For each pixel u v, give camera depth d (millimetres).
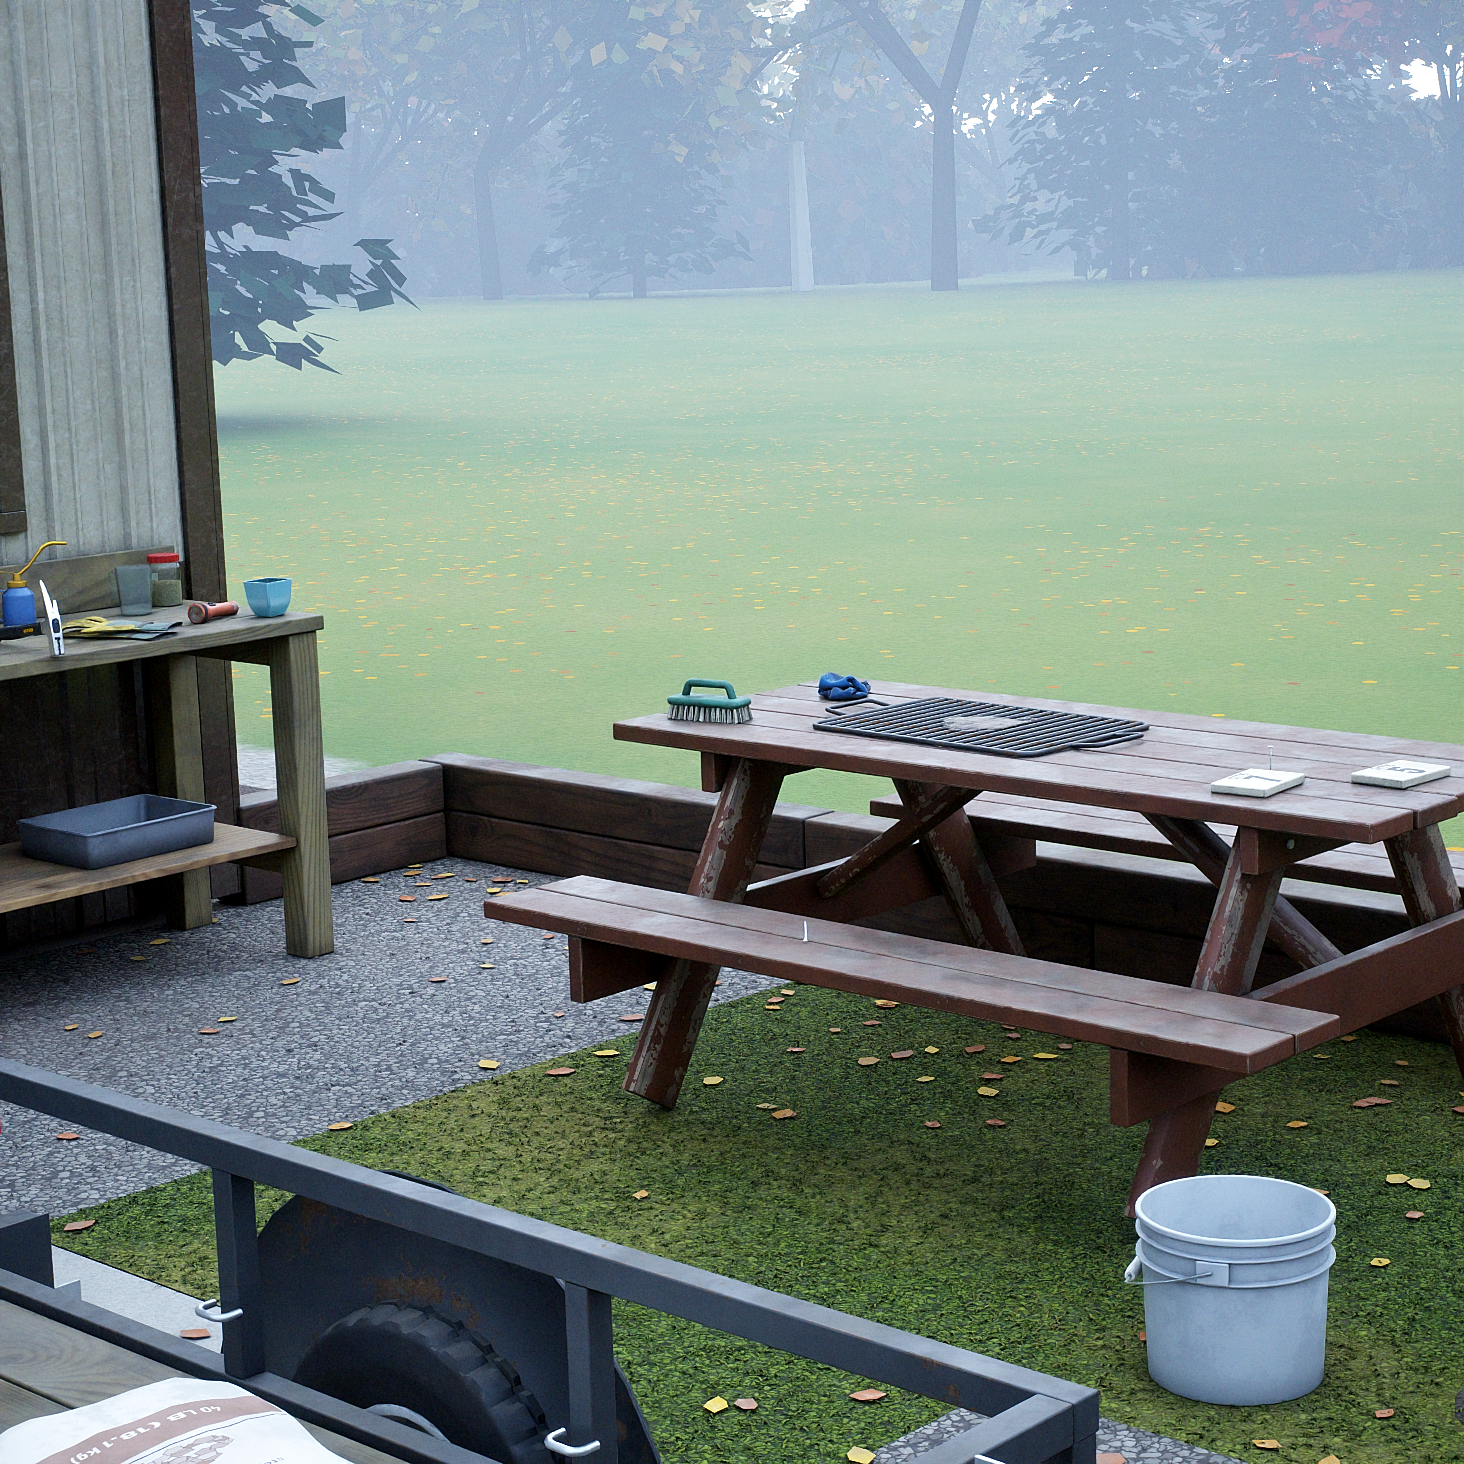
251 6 28529
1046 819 6515
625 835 7851
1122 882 6733
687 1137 5748
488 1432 3354
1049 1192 5363
